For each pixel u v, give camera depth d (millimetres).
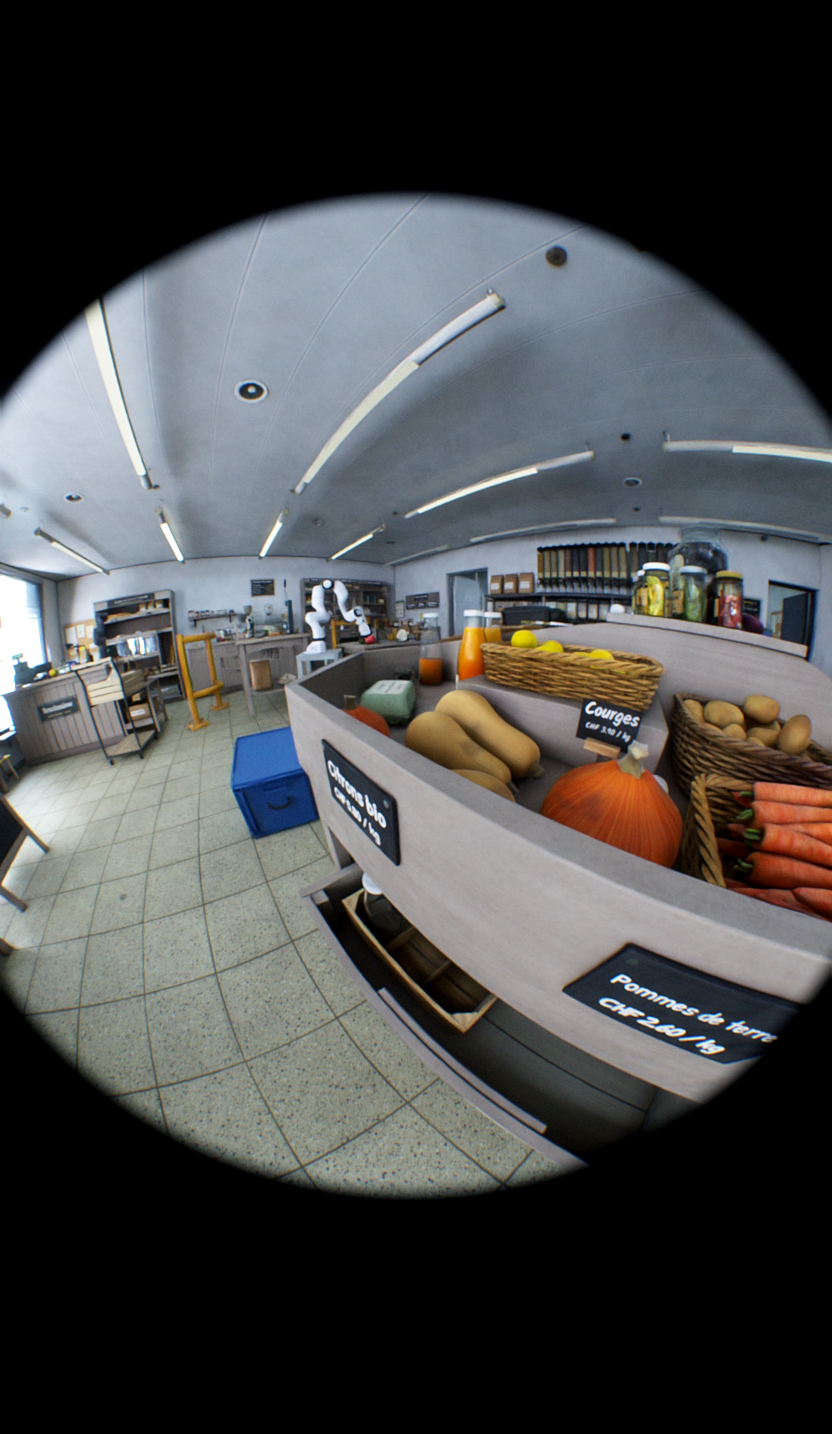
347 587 5109
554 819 177
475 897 122
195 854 780
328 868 862
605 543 2330
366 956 368
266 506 2156
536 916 88
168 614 3012
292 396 759
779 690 170
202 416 647
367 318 324
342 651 2604
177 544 2338
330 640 4956
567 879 75
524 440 1226
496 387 755
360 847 303
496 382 714
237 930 515
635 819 128
